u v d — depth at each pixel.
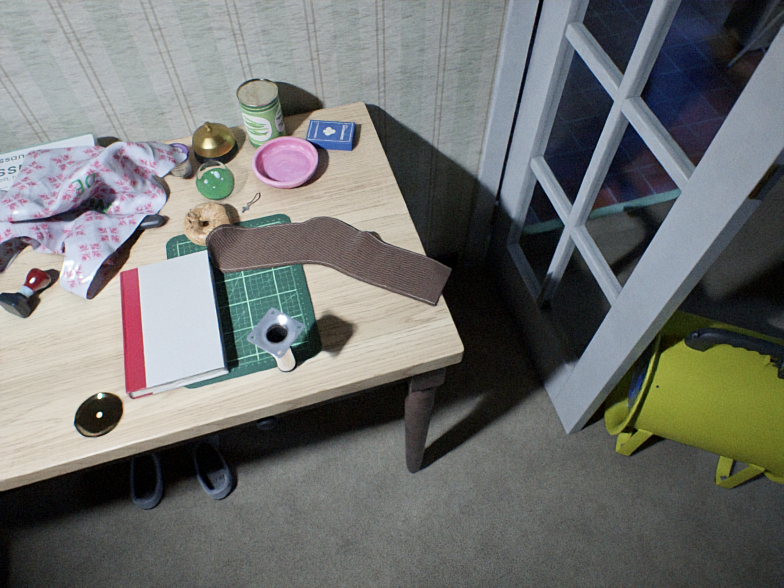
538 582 1.415
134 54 1.011
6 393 0.864
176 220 1.041
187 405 0.856
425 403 1.119
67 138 1.062
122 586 1.403
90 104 1.062
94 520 1.482
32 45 0.949
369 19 1.091
